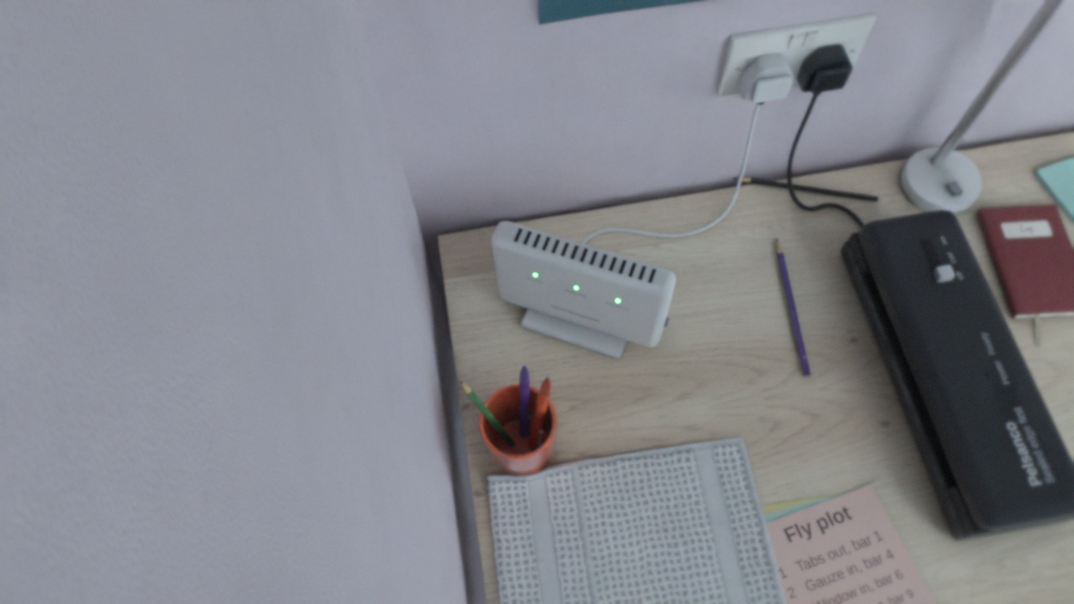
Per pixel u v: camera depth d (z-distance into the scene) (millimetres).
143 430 176
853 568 808
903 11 815
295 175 365
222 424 224
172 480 186
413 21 726
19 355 135
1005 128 1037
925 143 1038
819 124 964
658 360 921
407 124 847
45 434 139
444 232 1043
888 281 876
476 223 1036
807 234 986
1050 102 1001
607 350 918
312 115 429
